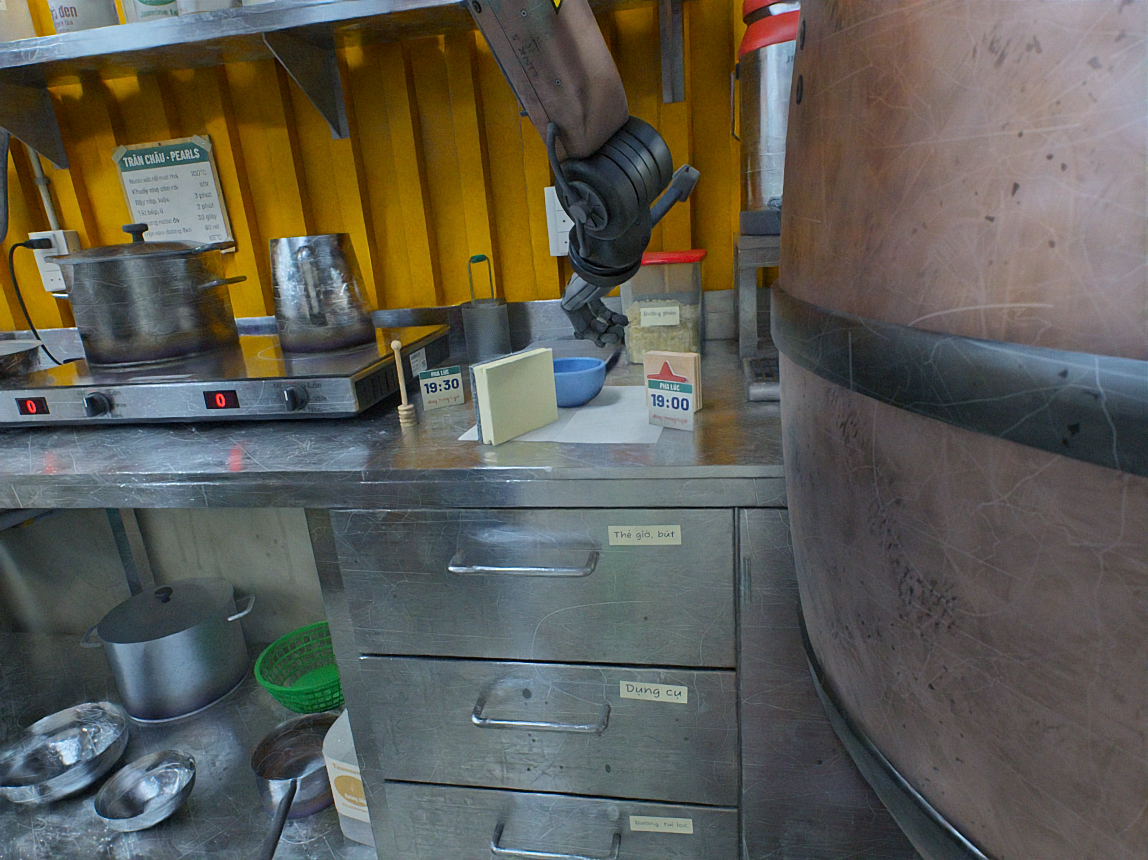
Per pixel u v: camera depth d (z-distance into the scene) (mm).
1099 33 117
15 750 1289
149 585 1666
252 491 790
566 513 739
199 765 1302
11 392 990
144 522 1680
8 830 1193
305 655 1611
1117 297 122
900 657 193
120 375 1015
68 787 1204
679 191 611
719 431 783
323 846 1110
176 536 1676
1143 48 112
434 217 1357
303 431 919
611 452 745
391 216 1371
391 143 1328
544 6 433
